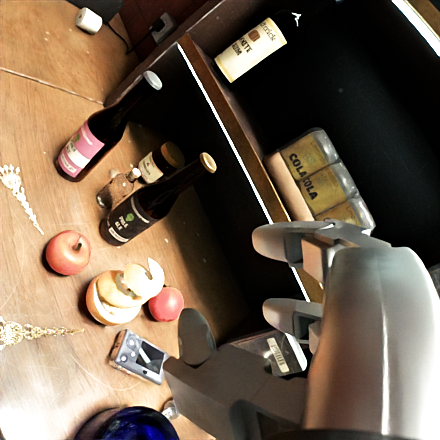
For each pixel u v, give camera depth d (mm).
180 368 86
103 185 467
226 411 67
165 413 331
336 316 64
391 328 53
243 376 78
